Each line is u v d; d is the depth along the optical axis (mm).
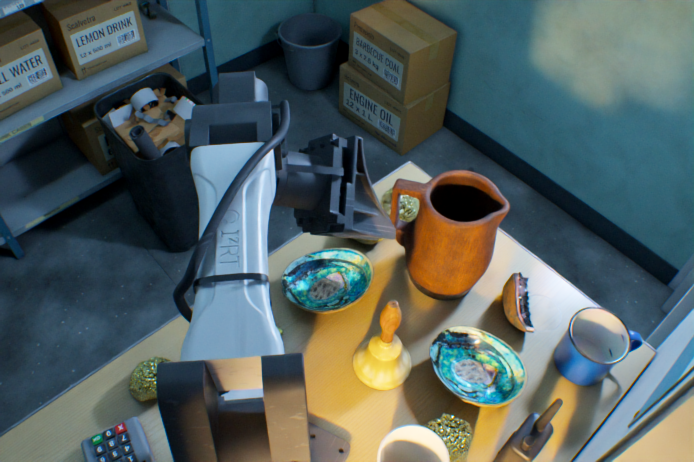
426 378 800
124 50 1915
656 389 493
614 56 1743
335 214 576
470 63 2233
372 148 2436
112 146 1869
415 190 793
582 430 753
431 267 817
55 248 2059
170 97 1990
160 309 1914
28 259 2023
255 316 370
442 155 2422
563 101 1987
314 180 581
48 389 1713
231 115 474
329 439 731
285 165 565
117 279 1983
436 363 786
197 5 1942
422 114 2329
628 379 802
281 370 347
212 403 367
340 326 849
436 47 2119
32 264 2010
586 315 797
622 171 1942
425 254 815
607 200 2056
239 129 469
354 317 860
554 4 1811
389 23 2170
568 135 2047
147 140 1638
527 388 792
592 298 1987
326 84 2688
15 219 1968
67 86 1849
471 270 811
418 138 2429
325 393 782
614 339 793
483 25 2084
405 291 891
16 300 1911
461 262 796
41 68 1744
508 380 790
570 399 782
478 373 799
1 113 1725
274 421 353
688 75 1586
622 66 1740
